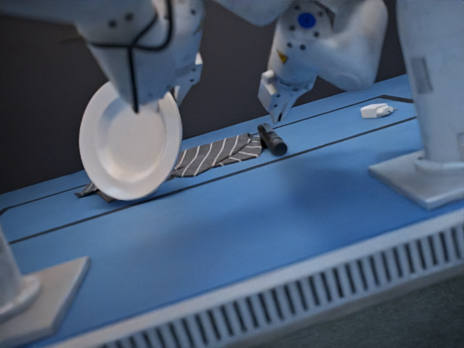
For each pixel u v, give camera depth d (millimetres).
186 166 1161
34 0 367
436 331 1643
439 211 567
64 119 1587
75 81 1571
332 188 751
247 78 1659
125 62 575
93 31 546
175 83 855
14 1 360
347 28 740
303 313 526
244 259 586
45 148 1594
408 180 653
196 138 1621
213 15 1603
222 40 1622
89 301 590
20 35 1520
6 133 1567
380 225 574
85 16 412
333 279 524
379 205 634
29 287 619
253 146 1197
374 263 532
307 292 522
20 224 1096
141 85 617
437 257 541
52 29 1532
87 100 1588
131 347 502
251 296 513
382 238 548
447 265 543
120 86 607
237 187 903
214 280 553
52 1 375
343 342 1720
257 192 838
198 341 512
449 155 637
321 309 528
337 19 762
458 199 578
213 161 1142
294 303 522
